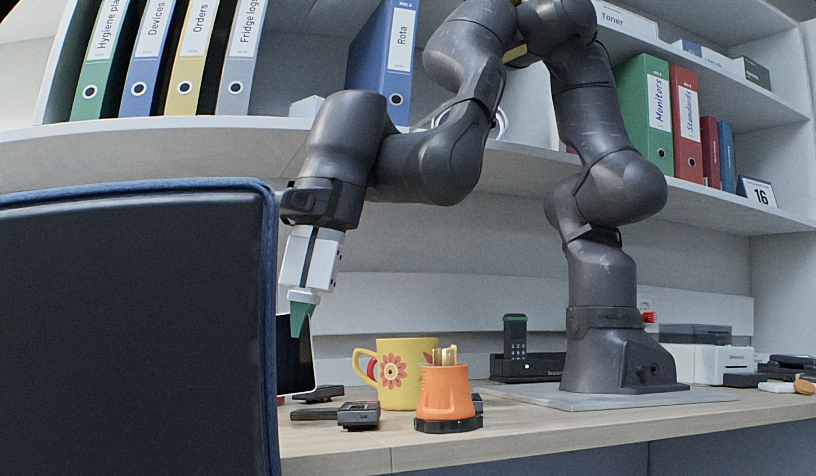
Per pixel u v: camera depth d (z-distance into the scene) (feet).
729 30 5.116
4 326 0.831
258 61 3.172
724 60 4.502
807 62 5.002
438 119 3.551
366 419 2.057
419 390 2.623
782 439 4.184
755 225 5.300
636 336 3.134
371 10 3.109
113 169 2.579
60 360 0.924
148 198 0.959
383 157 2.136
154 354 1.042
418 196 2.168
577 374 3.132
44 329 0.889
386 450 1.810
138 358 1.024
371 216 3.872
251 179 1.146
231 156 2.836
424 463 1.887
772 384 3.605
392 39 2.773
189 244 1.029
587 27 2.509
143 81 2.077
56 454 0.953
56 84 1.839
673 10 4.814
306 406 2.854
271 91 3.283
